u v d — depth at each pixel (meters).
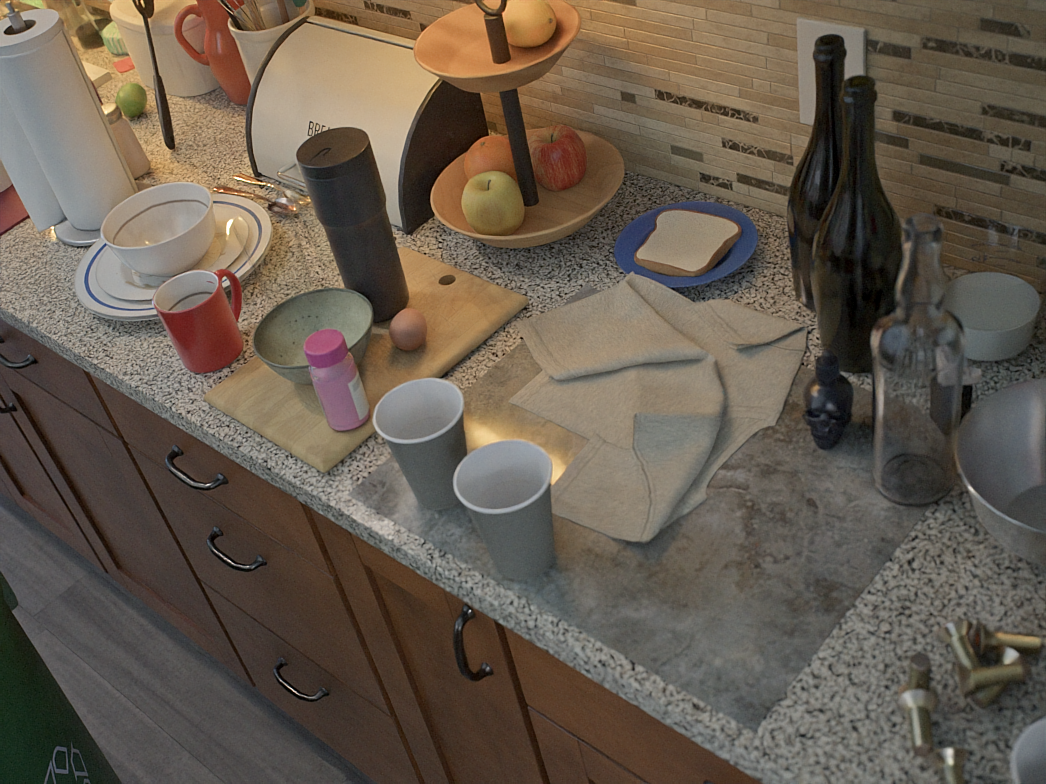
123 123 1.841
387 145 1.603
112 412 1.710
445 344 1.422
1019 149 1.238
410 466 1.204
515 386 1.369
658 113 1.546
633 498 1.201
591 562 1.164
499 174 1.525
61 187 1.728
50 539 2.703
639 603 1.118
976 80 1.224
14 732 1.530
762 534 1.151
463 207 1.526
